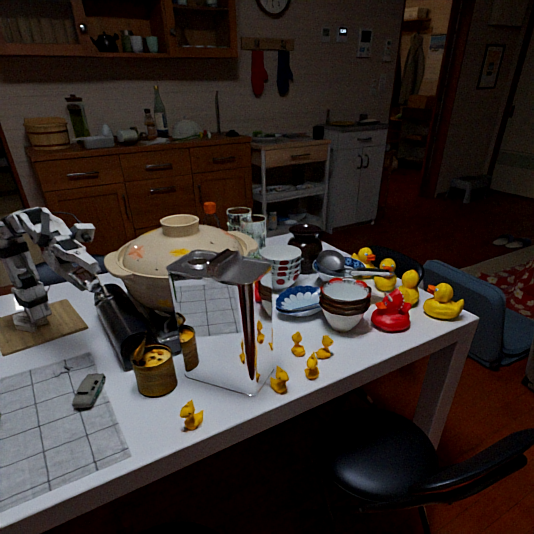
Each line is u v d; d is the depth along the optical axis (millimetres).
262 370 770
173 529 814
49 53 2055
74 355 883
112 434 688
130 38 2264
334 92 3311
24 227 721
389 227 3753
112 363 858
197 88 2753
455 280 1783
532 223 3831
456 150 4421
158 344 787
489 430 1624
